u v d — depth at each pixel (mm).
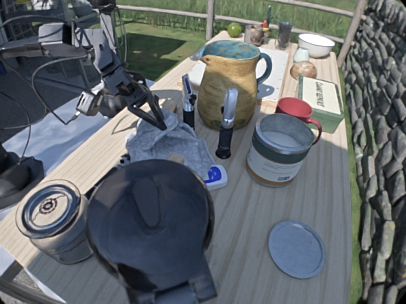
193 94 452
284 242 354
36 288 895
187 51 2943
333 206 406
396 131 1180
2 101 2049
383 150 1233
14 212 376
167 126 415
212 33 3252
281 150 359
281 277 316
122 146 512
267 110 631
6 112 1903
